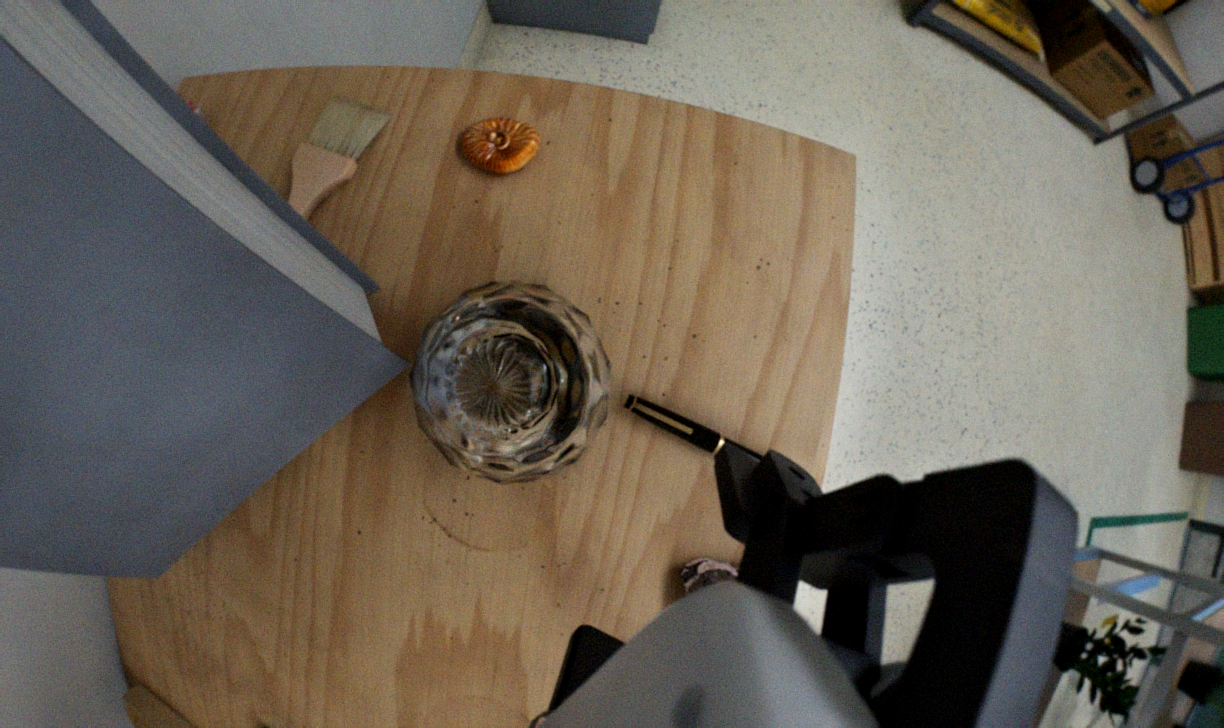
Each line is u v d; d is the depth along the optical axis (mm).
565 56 1035
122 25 174
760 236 285
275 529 252
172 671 234
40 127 51
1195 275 1220
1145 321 1210
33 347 80
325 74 265
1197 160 901
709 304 280
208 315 133
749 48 1077
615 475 272
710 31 1070
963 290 1104
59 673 157
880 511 56
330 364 198
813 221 288
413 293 266
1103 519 1150
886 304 1078
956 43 1155
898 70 1119
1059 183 1173
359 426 261
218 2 260
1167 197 1217
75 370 99
